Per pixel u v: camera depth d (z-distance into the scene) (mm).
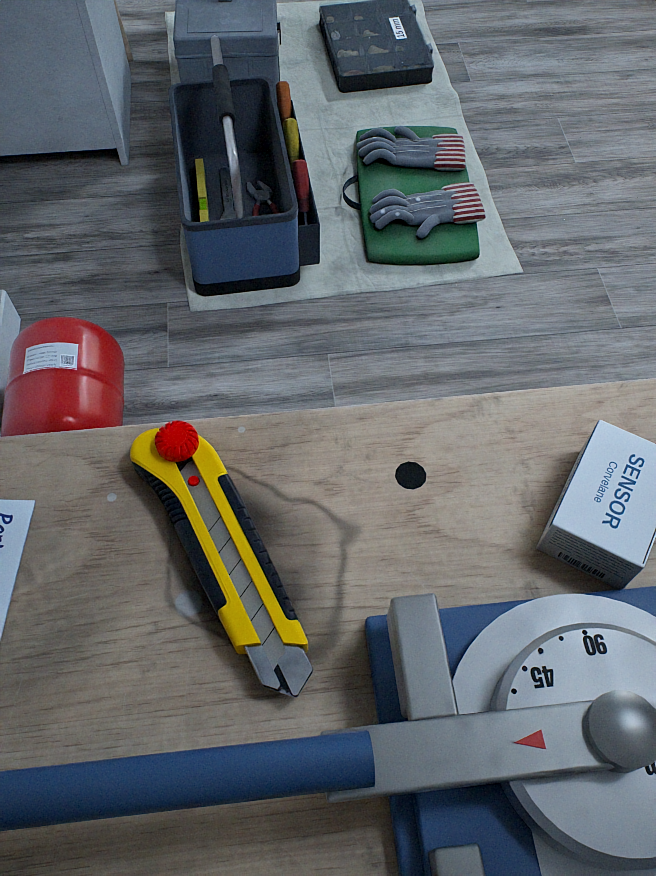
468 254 1650
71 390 1257
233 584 400
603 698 328
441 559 423
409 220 1656
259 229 1479
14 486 444
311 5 2170
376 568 420
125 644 398
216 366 1525
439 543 428
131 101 1949
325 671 391
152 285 1633
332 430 465
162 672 390
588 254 1687
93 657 394
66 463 452
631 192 1788
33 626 402
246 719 379
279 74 1837
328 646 398
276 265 1571
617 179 1811
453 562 422
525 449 459
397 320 1588
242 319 1587
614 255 1686
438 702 332
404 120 1916
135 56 2045
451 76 2010
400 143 1783
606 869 328
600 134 1894
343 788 308
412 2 2180
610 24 2132
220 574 398
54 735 375
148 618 405
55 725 377
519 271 1658
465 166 1755
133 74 2005
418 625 350
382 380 1510
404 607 354
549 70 2025
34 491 443
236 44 1732
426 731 326
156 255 1678
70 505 438
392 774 317
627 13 2159
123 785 296
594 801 323
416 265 1666
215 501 420
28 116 1688
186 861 347
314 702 383
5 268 1655
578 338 1567
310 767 303
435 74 2011
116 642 398
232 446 459
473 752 322
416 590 413
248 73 1795
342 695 385
